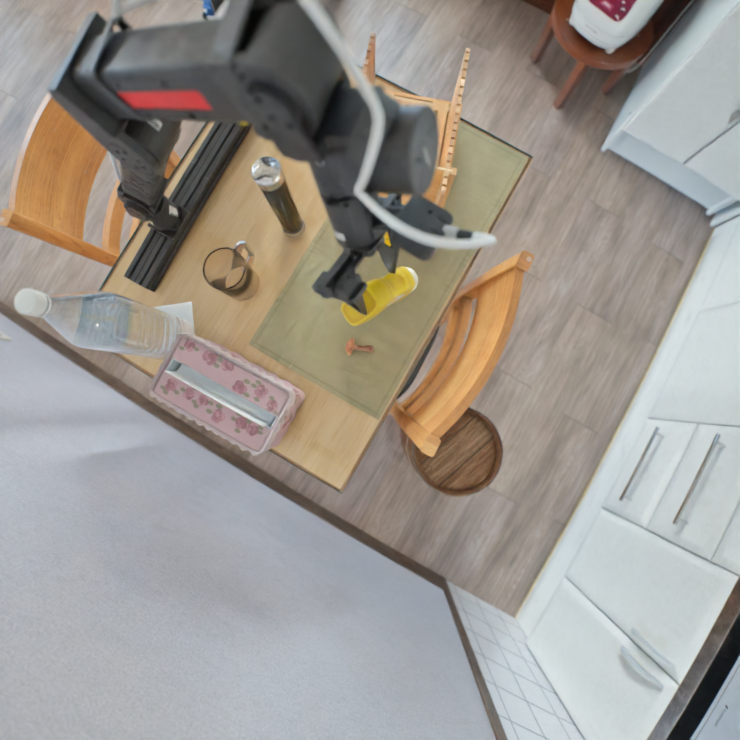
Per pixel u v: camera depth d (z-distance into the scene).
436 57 1.503
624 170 1.468
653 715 0.696
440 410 0.613
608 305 1.428
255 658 0.576
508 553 1.363
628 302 1.429
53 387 1.046
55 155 0.653
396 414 0.802
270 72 0.188
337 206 0.303
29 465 0.687
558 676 0.972
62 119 0.641
